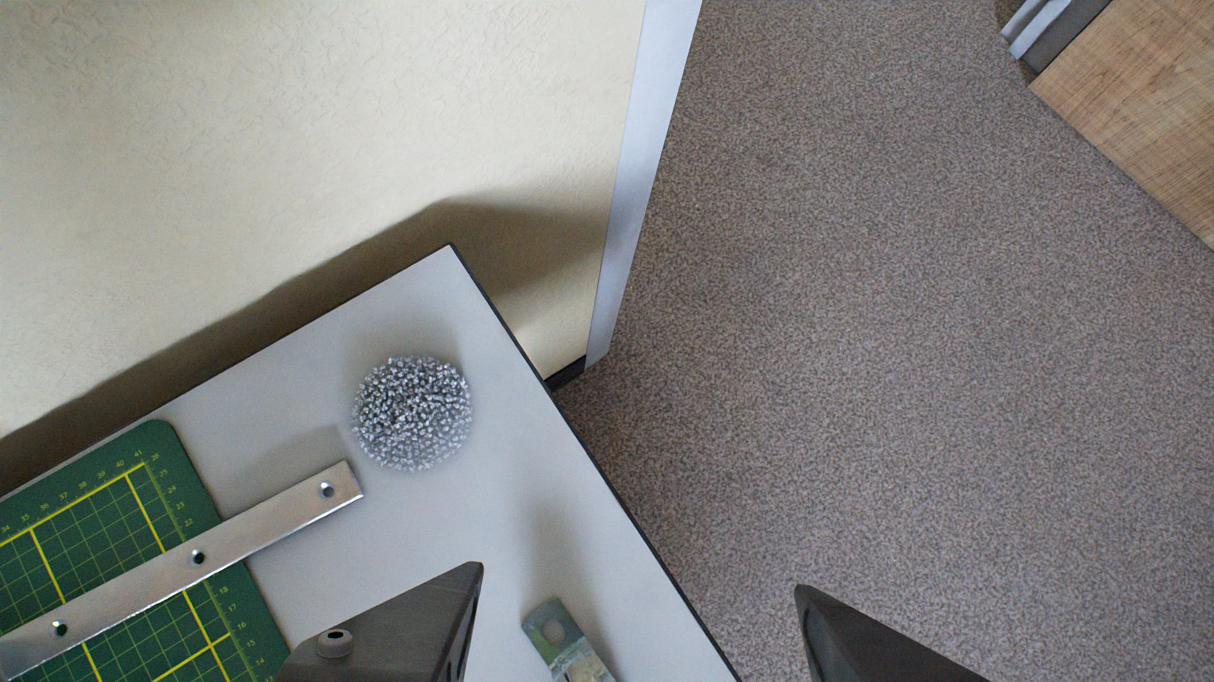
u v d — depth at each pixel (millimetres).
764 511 1160
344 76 337
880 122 1372
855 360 1239
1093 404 1244
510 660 395
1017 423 1226
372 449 416
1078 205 1349
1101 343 1276
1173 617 1154
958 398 1232
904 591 1139
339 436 422
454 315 447
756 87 1377
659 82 518
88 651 381
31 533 395
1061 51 1363
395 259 512
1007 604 1143
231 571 396
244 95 312
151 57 272
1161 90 1222
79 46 252
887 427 1210
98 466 407
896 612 1130
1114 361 1268
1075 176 1366
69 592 388
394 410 423
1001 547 1167
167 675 380
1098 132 1353
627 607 406
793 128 1357
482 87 404
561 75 439
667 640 403
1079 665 1125
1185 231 1348
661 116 571
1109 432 1232
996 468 1202
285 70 314
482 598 403
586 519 418
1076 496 1198
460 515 414
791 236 1296
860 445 1199
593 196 621
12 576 389
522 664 395
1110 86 1282
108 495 403
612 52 450
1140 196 1363
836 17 1432
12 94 253
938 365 1246
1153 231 1344
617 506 421
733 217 1299
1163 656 1136
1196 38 1134
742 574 1131
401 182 436
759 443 1190
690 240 1282
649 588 410
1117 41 1226
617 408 1191
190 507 404
